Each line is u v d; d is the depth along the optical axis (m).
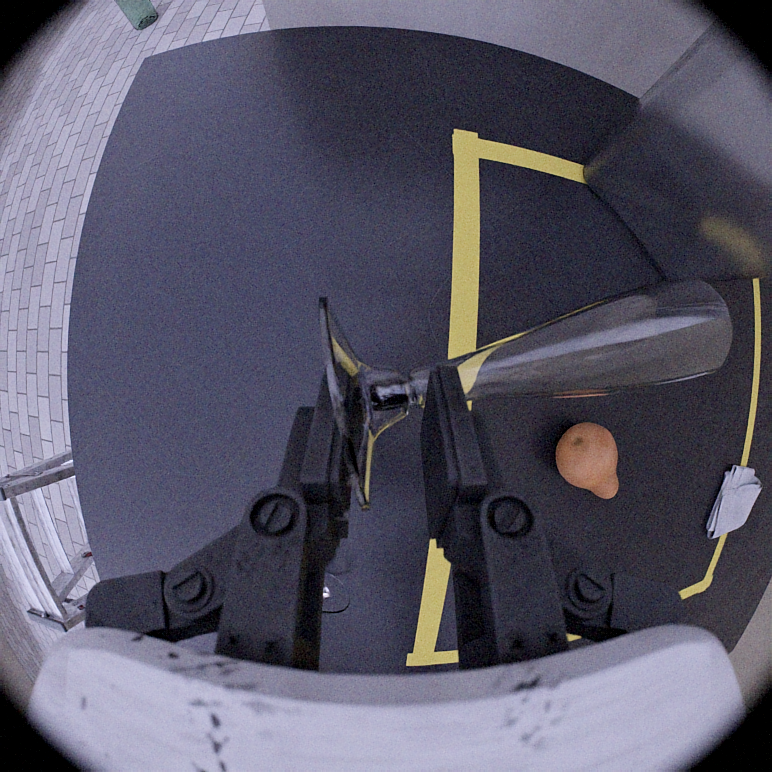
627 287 0.317
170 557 0.312
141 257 0.288
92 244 0.282
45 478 0.532
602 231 0.311
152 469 0.304
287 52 0.277
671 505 0.342
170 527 0.310
